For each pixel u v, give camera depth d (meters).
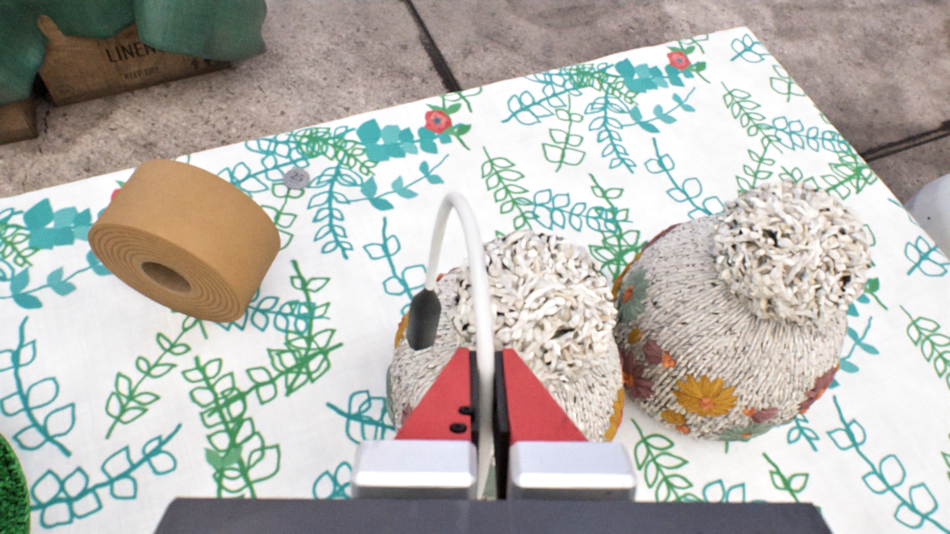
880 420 0.591
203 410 0.529
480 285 0.173
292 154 0.665
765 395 0.491
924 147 1.917
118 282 0.576
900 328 0.643
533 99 0.740
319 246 0.617
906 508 0.553
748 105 0.777
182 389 0.536
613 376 0.471
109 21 1.471
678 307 0.495
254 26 1.610
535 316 0.385
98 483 0.493
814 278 0.434
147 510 0.488
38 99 1.648
